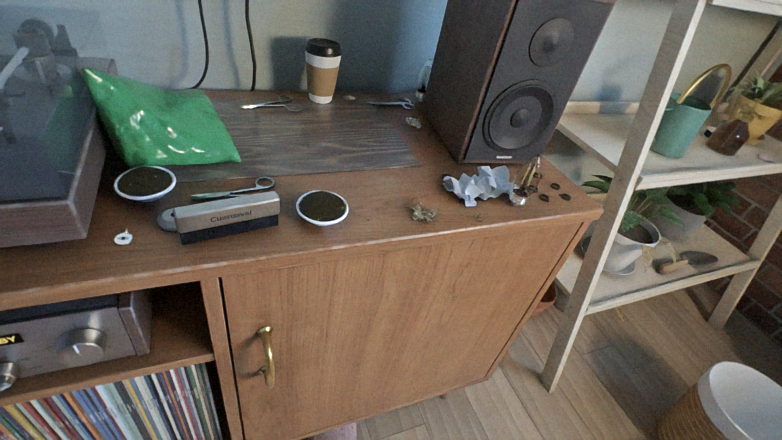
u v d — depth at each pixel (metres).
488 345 0.867
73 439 0.614
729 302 1.455
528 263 0.691
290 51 0.783
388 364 0.751
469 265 0.626
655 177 0.884
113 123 0.470
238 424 0.694
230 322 0.509
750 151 1.154
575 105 1.113
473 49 0.612
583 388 1.217
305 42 0.782
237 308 0.497
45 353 0.457
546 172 0.715
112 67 0.587
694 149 1.088
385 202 0.565
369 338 0.662
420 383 0.869
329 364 0.671
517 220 0.588
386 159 0.650
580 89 1.135
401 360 0.760
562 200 0.652
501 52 0.558
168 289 0.610
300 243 0.475
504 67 0.574
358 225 0.518
